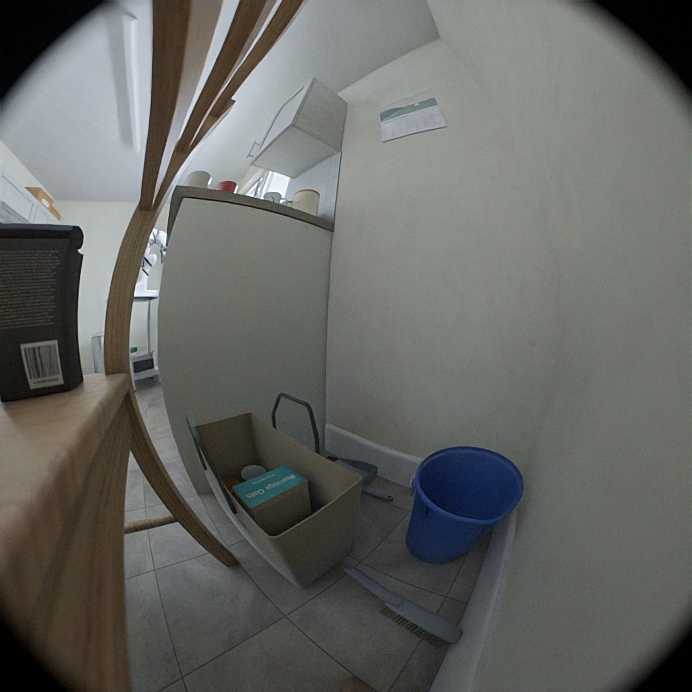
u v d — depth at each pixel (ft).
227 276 1.475
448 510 1.388
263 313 1.840
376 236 1.935
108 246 2.875
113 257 3.325
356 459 2.369
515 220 0.987
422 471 1.244
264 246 1.679
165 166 0.214
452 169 1.186
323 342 2.494
